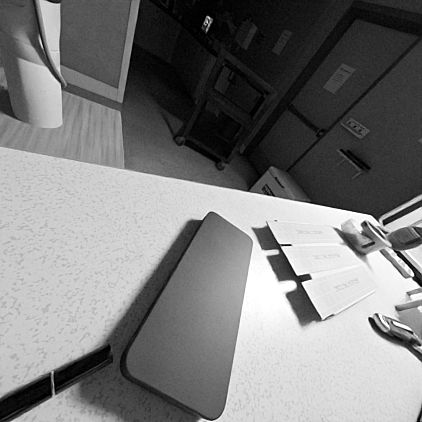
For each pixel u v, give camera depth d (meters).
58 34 0.360
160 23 4.174
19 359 0.104
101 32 1.685
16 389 0.093
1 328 0.108
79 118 0.533
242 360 0.167
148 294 0.161
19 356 0.105
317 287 0.265
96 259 0.158
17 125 0.410
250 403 0.149
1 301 0.115
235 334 0.157
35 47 0.339
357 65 2.018
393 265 0.605
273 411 0.154
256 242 0.293
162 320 0.135
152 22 4.116
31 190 0.166
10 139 0.380
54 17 0.334
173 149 2.127
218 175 2.292
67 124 0.492
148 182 0.252
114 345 0.129
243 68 1.651
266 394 0.159
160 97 2.974
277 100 2.694
